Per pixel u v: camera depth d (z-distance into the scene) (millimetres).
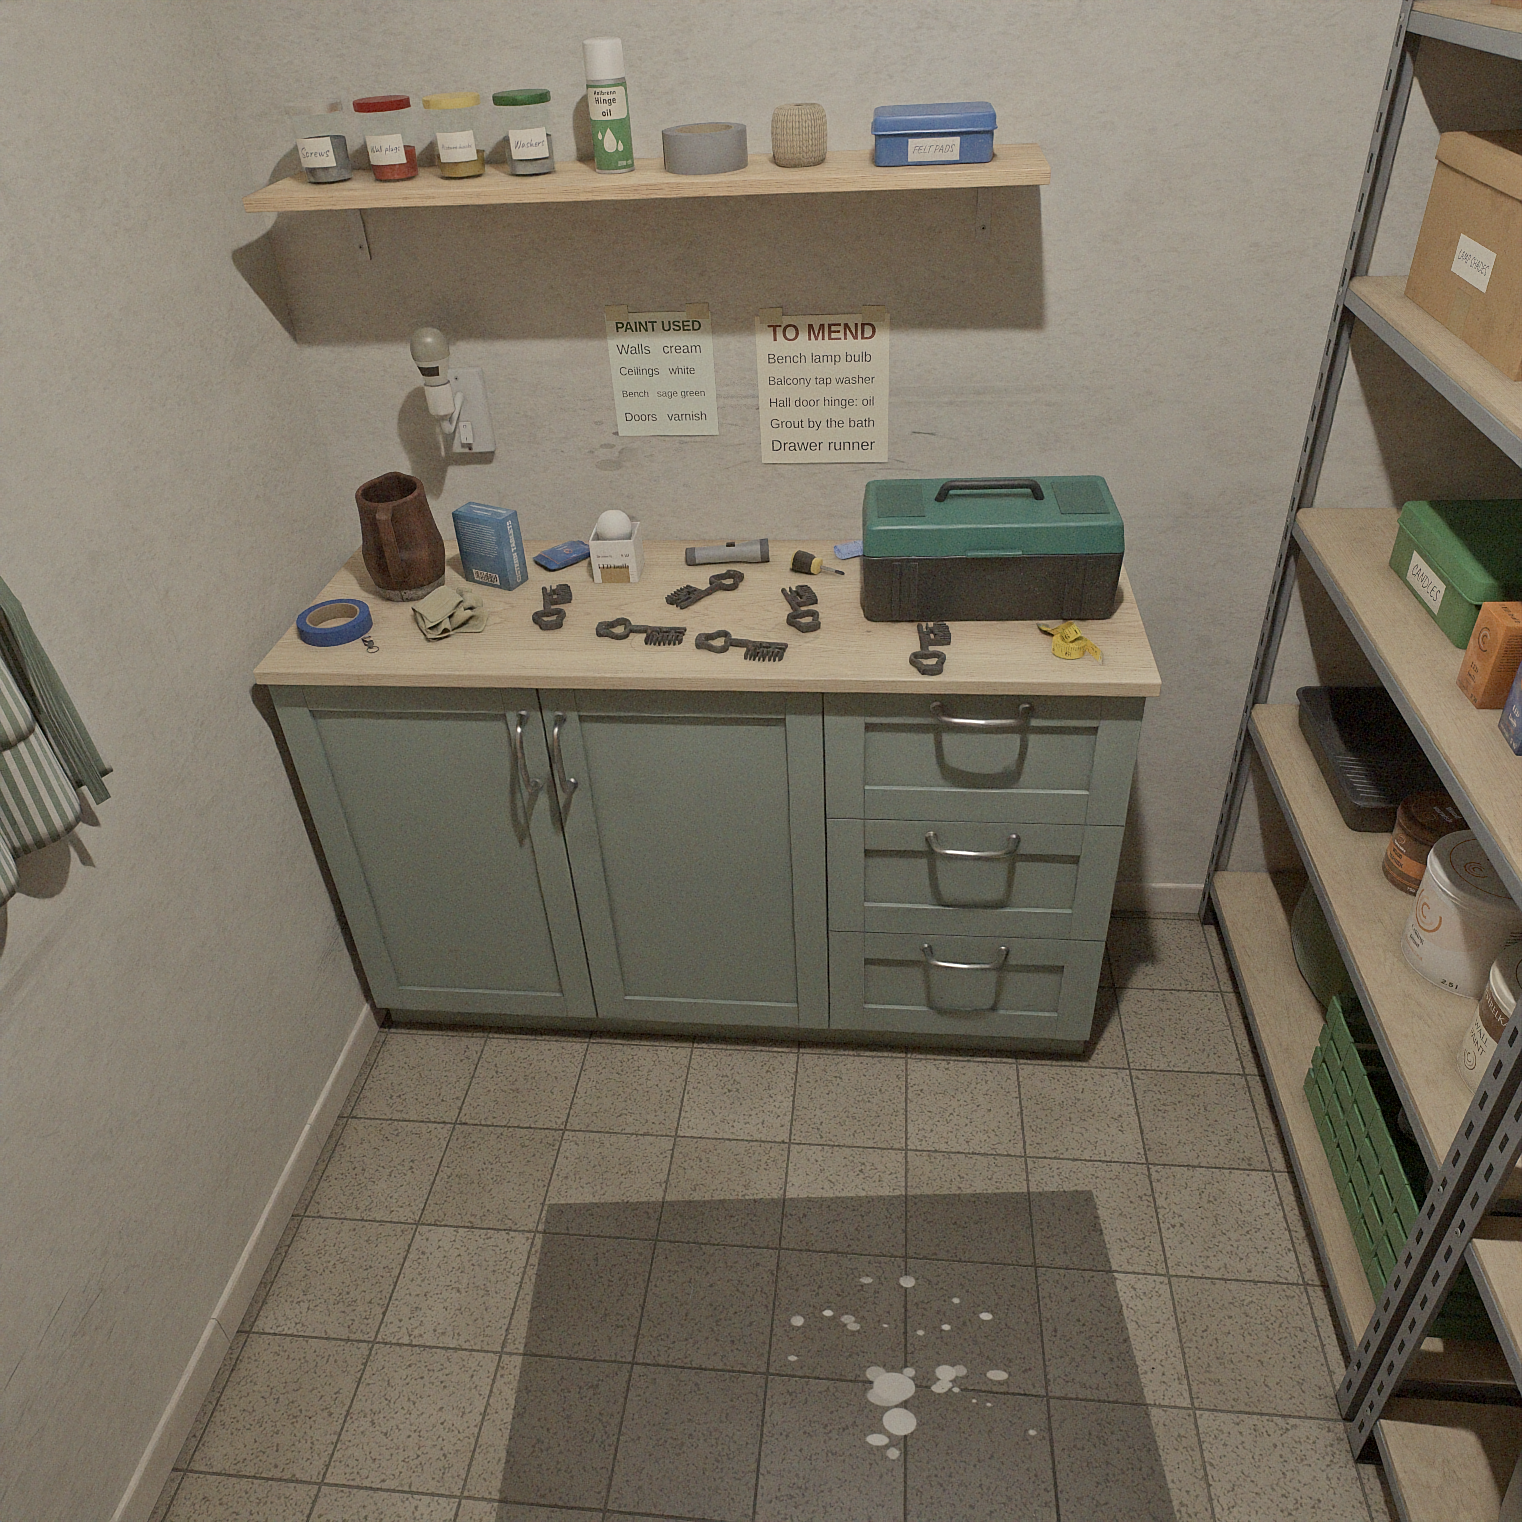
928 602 1792
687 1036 2263
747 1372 1738
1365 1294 1661
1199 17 1579
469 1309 1838
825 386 1915
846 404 1928
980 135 1551
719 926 2044
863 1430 1663
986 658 1719
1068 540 1717
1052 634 1765
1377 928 1682
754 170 1615
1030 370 1869
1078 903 1918
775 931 2037
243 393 1811
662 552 2061
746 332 1882
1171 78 1622
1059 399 1891
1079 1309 1788
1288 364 1823
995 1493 1588
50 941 1418
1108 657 1704
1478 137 1487
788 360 1897
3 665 1247
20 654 1298
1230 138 1656
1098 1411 1667
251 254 1825
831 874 1938
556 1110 2138
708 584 1954
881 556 1750
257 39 1714
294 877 1996
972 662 1712
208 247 1712
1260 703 2158
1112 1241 1876
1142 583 2059
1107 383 1868
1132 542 2017
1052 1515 1563
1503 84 1586
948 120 1542
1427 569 1637
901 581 1773
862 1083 2152
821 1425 1671
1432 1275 1380
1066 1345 1745
